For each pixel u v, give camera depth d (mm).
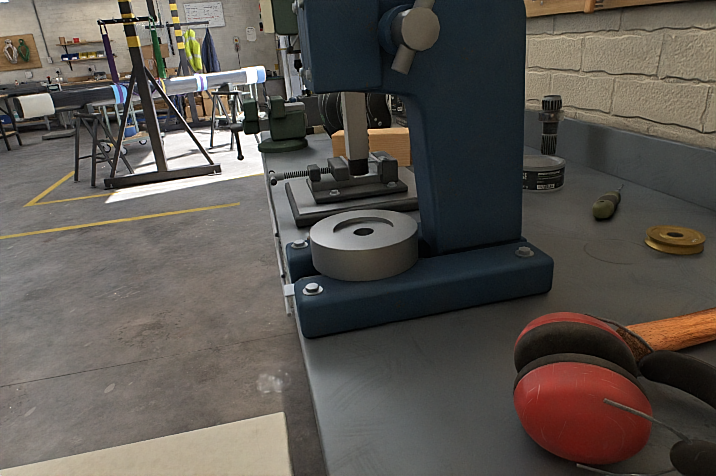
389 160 958
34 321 2449
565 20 1130
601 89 1050
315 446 1546
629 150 972
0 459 1585
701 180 818
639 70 937
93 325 2368
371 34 486
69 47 10093
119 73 10468
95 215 4087
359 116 547
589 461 347
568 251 705
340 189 963
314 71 487
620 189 907
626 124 994
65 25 9933
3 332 2368
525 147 1335
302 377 1875
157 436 1637
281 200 1051
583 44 1083
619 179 1004
